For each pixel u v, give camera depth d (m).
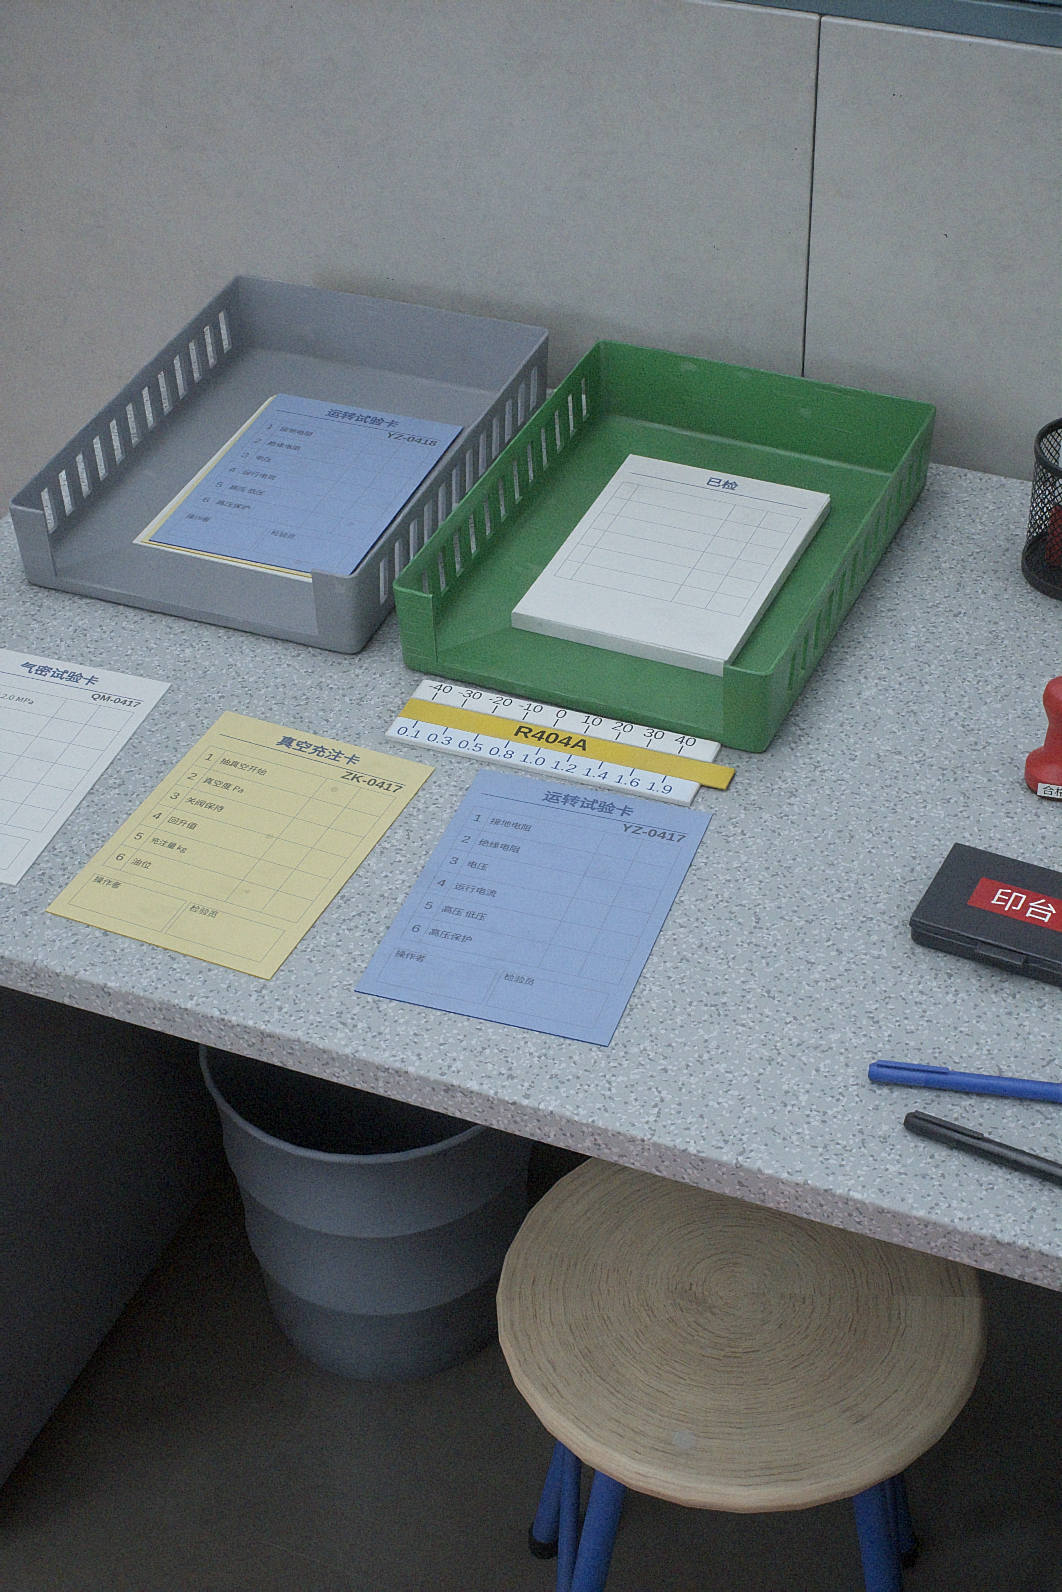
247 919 1.553
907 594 1.799
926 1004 1.488
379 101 1.975
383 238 2.045
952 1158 1.397
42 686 1.735
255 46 1.989
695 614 1.756
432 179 1.997
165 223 2.117
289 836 1.611
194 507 1.887
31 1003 1.996
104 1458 2.181
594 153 1.930
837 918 1.545
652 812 1.622
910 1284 1.709
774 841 1.600
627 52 1.873
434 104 1.958
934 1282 1.710
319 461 1.932
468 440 1.849
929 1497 2.136
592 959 1.520
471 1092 1.447
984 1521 2.118
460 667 1.723
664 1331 1.683
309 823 1.620
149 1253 2.297
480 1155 2.078
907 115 1.819
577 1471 1.954
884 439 1.895
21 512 1.785
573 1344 1.676
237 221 2.089
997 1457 2.165
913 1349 1.668
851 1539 2.107
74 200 2.139
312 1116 2.321
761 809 1.624
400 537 1.771
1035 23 1.751
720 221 1.923
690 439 1.951
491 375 1.998
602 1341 1.678
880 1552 1.708
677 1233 1.746
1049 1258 1.348
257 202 2.071
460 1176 2.078
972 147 1.814
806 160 1.868
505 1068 1.455
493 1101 1.444
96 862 1.596
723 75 1.854
